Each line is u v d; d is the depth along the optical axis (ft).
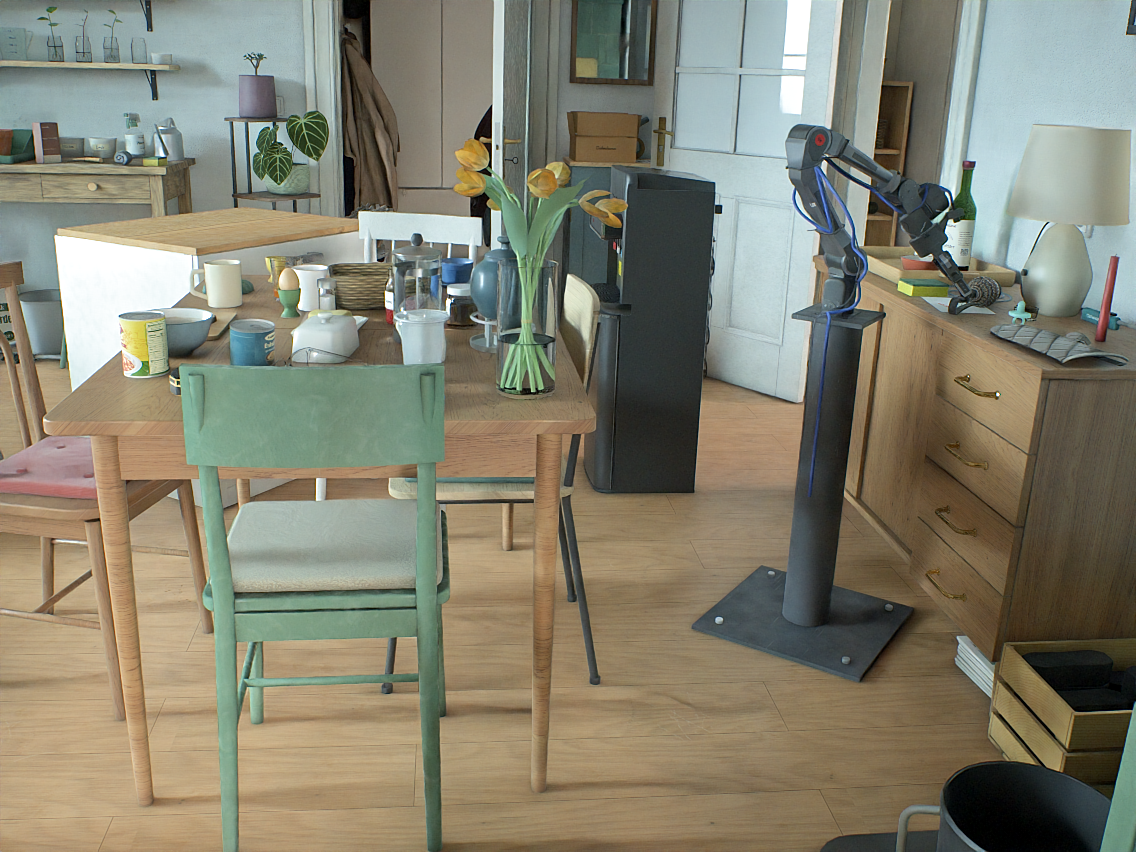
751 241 14.742
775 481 11.786
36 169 14.418
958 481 7.613
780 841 6.165
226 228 10.945
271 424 5.138
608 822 6.282
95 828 6.069
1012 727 6.894
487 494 7.184
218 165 16.491
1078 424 6.645
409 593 5.739
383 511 6.579
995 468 7.073
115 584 5.800
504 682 7.707
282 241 10.596
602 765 6.807
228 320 7.325
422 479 5.405
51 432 5.283
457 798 6.447
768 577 9.392
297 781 6.548
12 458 7.258
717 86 14.768
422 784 6.564
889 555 10.009
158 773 6.570
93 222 16.550
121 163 15.019
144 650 7.953
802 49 13.632
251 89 15.575
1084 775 6.347
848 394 7.993
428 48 23.016
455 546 9.902
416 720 7.216
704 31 14.764
